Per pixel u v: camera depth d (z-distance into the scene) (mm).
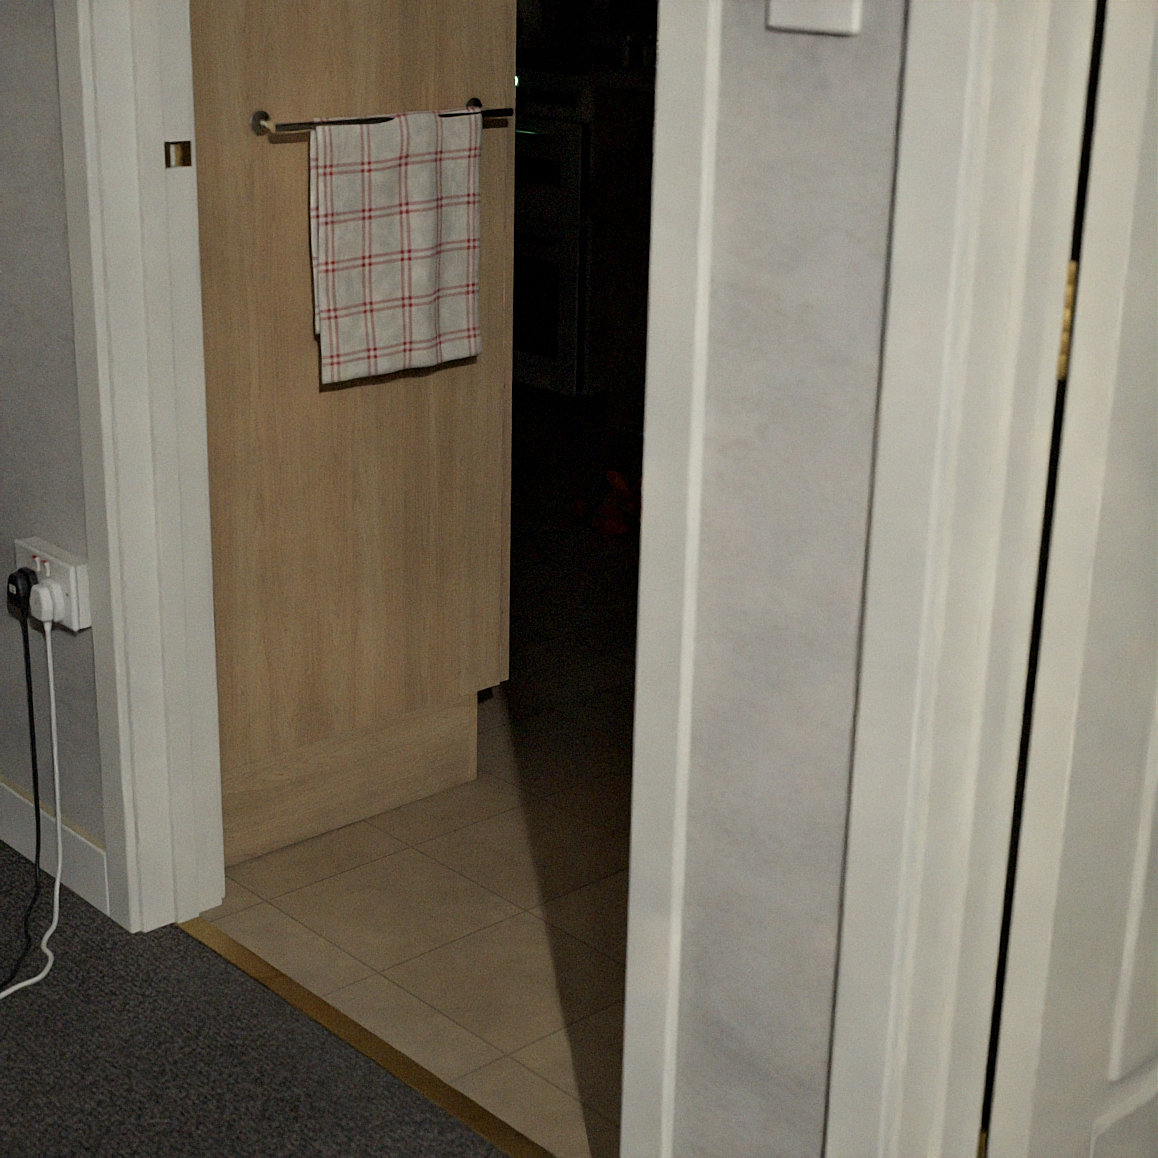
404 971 2511
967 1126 1723
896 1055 1623
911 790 1539
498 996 2460
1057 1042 1702
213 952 2545
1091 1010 1730
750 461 1611
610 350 4987
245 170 2494
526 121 4989
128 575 2431
